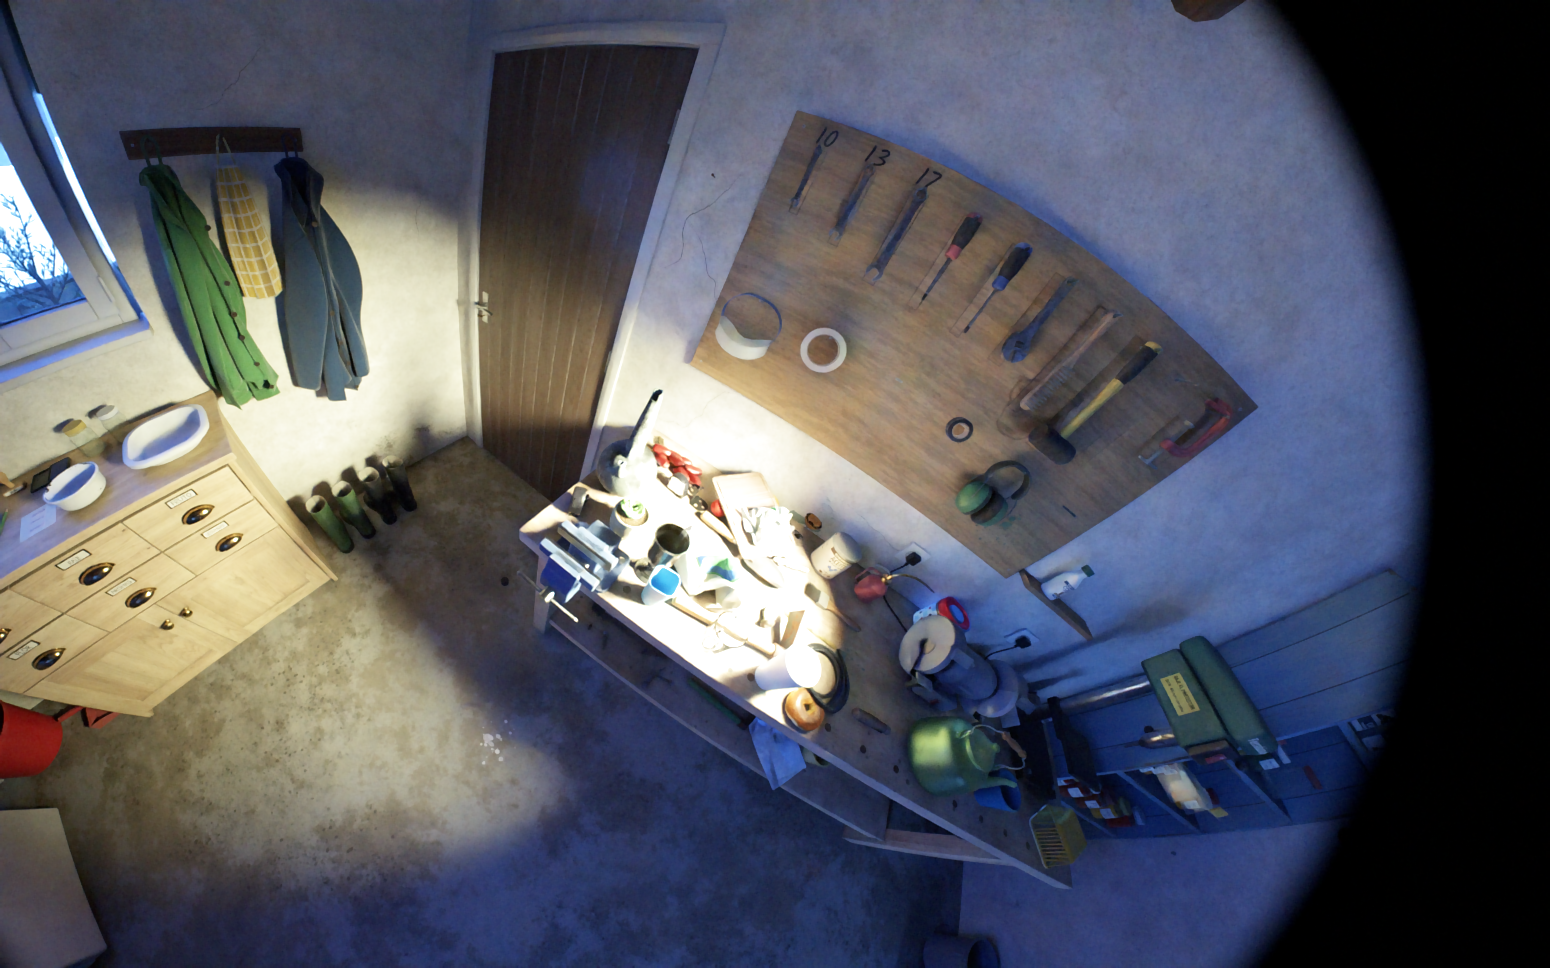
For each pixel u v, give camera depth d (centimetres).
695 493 96.6
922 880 81.5
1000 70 25.7
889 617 85.4
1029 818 43.4
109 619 44.6
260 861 50.7
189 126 35.8
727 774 113.3
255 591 88.9
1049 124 25.9
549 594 62.1
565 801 95.6
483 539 165.9
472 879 69.7
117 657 47.9
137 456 50.1
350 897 54.4
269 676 90.1
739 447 105.1
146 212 38.8
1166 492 35.4
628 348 109.3
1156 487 36.8
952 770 44.7
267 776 68.4
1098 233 29.4
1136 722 41.3
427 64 67.7
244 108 42.6
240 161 50.0
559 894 72.5
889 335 63.1
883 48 33.8
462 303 146.6
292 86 47.4
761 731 106.3
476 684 117.7
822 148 50.1
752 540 87.9
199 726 67.5
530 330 131.1
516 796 92.9
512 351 144.4
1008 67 24.7
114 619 45.9
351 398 128.5
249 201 55.6
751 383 90.1
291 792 68.6
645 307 97.6
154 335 54.1
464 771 94.0
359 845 66.1
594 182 82.8
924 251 50.2
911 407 67.5
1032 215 34.8
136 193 34.8
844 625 79.9
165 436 58.8
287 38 38.4
